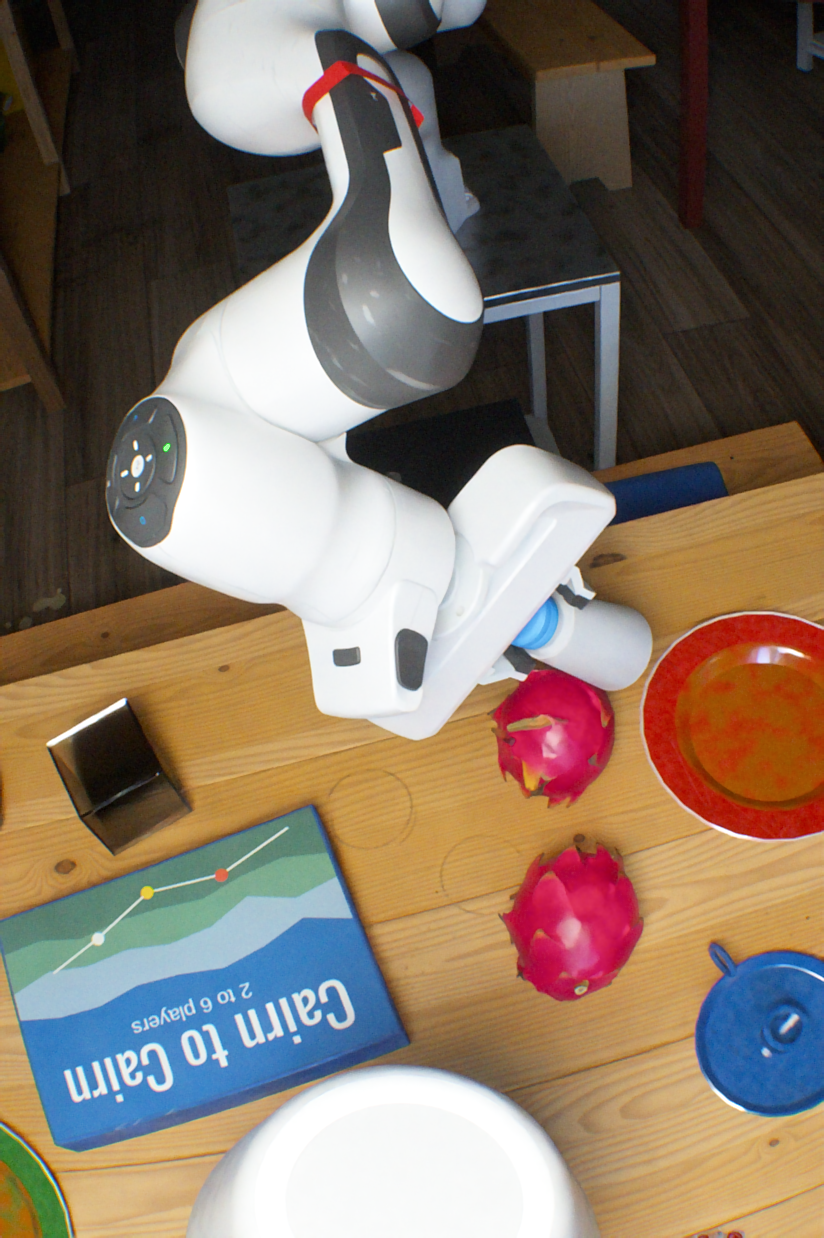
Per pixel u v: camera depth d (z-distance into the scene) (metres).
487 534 0.612
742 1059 0.698
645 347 2.154
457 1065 0.730
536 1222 0.362
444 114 2.777
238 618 1.344
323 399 0.522
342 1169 0.378
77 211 2.734
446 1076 0.414
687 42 1.944
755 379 2.073
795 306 2.186
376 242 0.479
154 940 0.757
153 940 0.757
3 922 0.775
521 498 0.601
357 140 0.516
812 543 0.944
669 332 2.173
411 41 0.750
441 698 0.678
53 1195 0.674
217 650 0.955
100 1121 0.680
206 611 1.356
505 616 0.656
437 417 1.758
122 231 2.635
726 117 2.659
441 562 0.577
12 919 0.776
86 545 2.030
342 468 0.553
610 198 2.465
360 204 0.492
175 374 0.521
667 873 0.793
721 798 0.804
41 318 2.270
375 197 0.497
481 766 0.863
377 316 0.479
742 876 0.783
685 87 2.055
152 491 0.495
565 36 2.149
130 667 0.956
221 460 0.484
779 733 0.840
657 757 0.827
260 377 0.524
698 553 0.953
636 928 0.703
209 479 0.481
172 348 2.326
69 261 2.593
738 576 0.934
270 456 0.503
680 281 2.263
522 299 1.201
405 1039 0.719
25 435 2.233
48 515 2.088
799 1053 0.693
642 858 0.802
